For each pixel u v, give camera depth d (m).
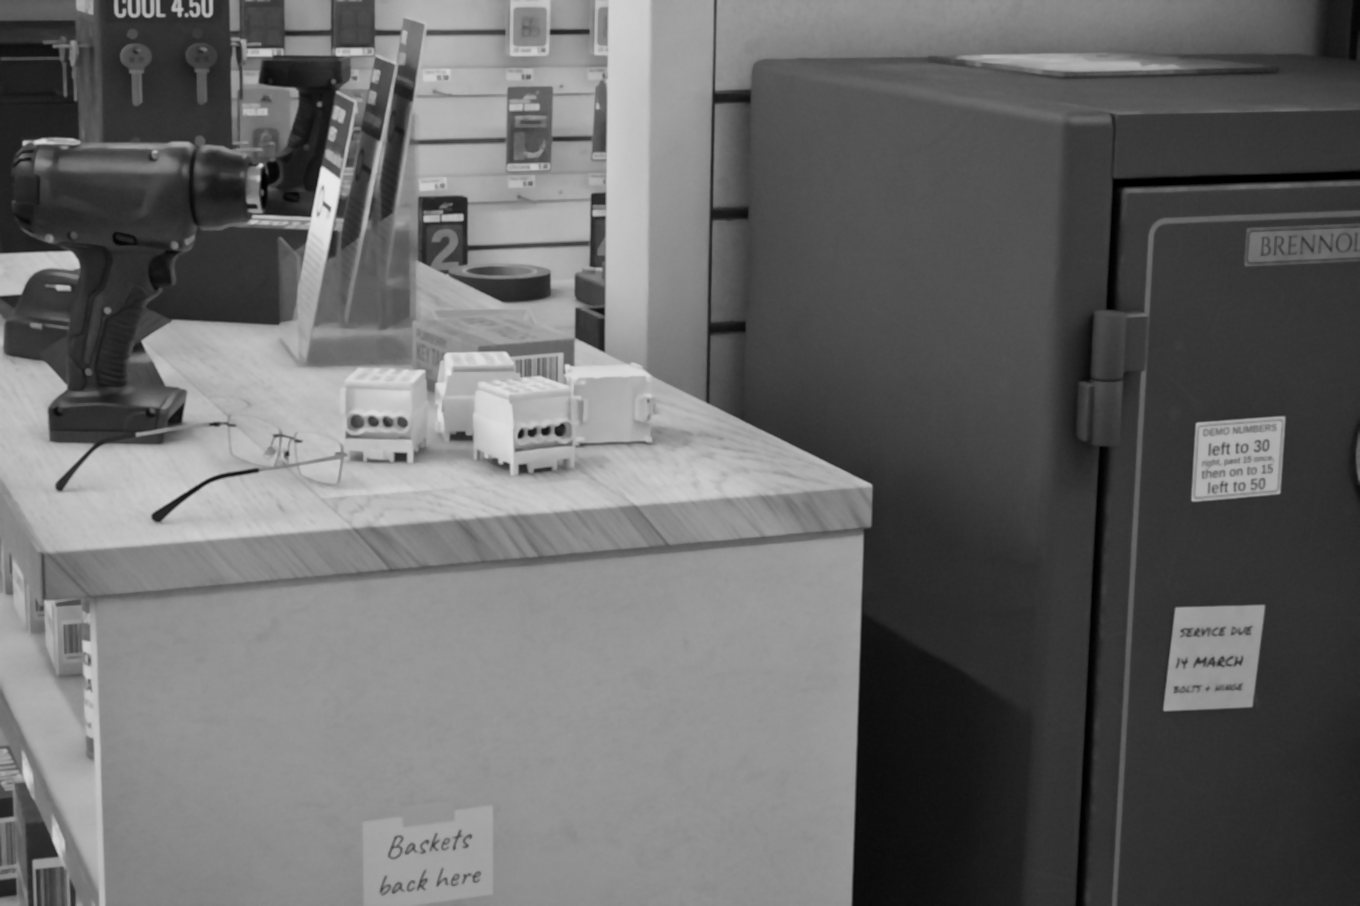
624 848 1.671
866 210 1.973
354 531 1.551
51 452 1.732
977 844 1.873
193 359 2.072
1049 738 1.790
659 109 2.167
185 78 2.392
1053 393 1.737
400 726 1.592
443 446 1.772
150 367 1.922
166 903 1.556
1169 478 1.786
